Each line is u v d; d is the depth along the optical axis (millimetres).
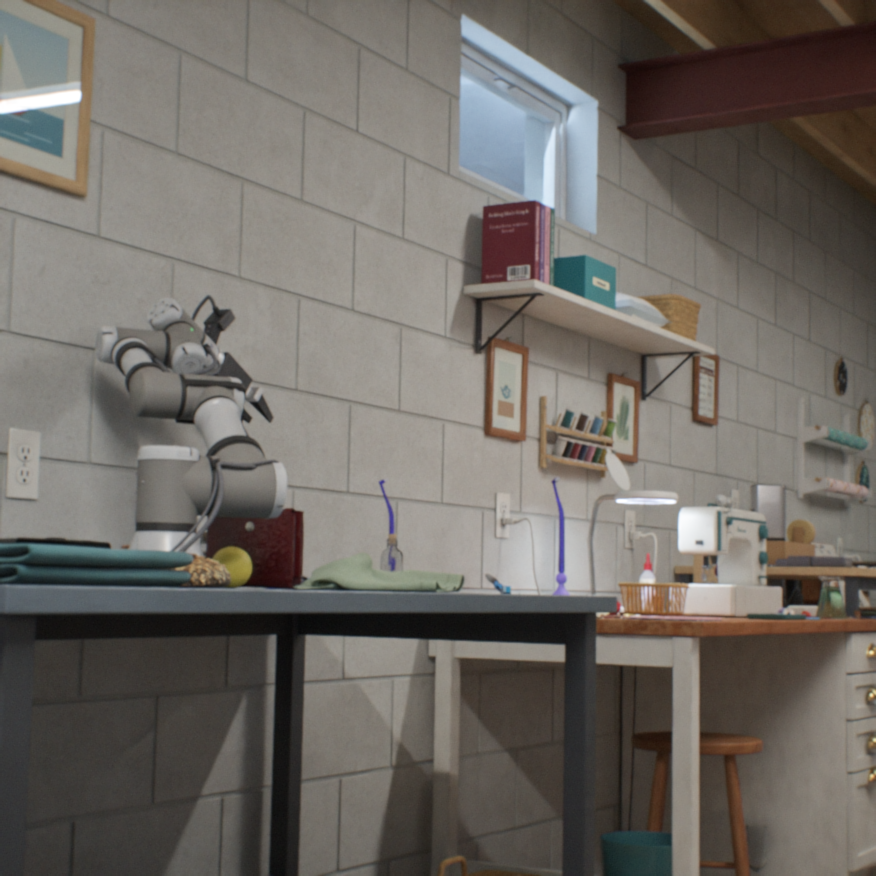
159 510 2320
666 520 5048
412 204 3784
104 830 2818
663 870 3490
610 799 4620
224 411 2525
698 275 5354
